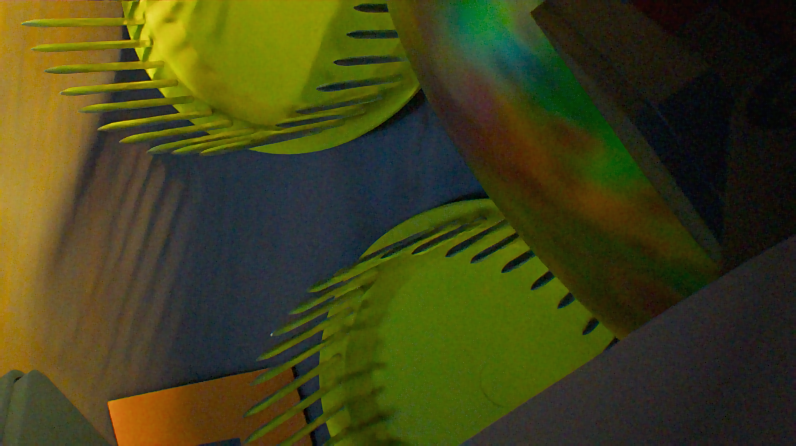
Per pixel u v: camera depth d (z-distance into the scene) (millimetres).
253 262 331
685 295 187
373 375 312
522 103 175
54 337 353
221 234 333
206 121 318
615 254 189
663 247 180
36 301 355
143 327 343
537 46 164
